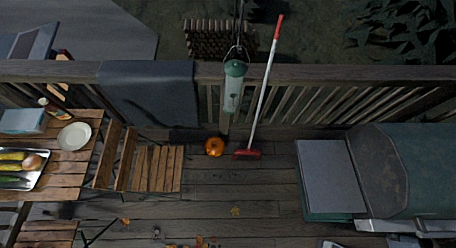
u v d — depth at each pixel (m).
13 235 1.468
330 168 1.025
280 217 1.717
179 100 1.360
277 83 1.298
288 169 1.901
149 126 1.880
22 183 1.092
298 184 1.728
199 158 1.924
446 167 0.772
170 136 2.019
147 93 1.267
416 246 1.410
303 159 1.042
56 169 1.133
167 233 1.626
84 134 1.229
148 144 1.973
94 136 1.231
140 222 1.657
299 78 1.191
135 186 1.344
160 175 1.383
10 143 1.195
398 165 0.785
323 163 1.036
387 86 1.339
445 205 0.760
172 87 1.217
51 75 1.145
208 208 1.723
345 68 1.239
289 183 1.842
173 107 1.437
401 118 1.725
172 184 1.392
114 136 1.136
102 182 1.018
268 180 1.848
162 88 1.215
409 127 0.891
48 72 1.153
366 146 0.949
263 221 1.689
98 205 1.706
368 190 0.936
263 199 1.770
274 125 1.916
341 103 1.601
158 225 1.651
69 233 1.209
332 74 1.213
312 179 0.996
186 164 1.894
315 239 1.640
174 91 1.257
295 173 1.886
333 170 1.020
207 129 1.954
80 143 1.200
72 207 1.693
